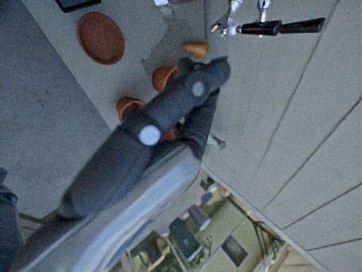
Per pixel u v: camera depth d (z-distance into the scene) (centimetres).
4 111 88.4
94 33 38.4
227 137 90.9
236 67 60.0
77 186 8.3
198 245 338.0
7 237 18.1
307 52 40.6
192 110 12.1
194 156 10.2
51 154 117.1
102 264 8.5
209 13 56.8
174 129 21.7
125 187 8.3
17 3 72.3
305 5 36.1
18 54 80.7
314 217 69.5
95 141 135.0
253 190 99.5
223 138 94.7
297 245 91.8
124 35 43.5
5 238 17.8
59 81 97.4
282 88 50.6
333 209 59.3
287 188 73.3
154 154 9.6
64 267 7.4
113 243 8.4
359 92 36.8
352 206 52.8
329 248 72.4
